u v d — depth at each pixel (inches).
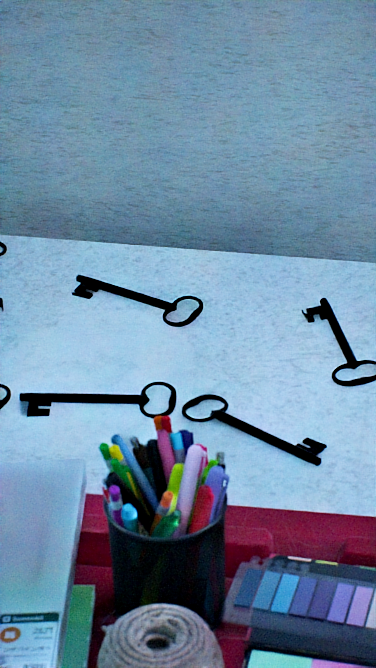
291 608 44.71
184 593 43.50
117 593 44.65
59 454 52.40
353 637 43.83
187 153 63.79
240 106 62.25
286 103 61.87
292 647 43.51
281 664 43.27
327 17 59.62
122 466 43.21
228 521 48.30
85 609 45.39
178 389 55.23
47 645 42.77
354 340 57.42
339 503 49.97
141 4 60.49
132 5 60.57
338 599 45.06
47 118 63.88
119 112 63.23
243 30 60.44
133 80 62.34
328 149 62.71
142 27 61.02
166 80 62.12
